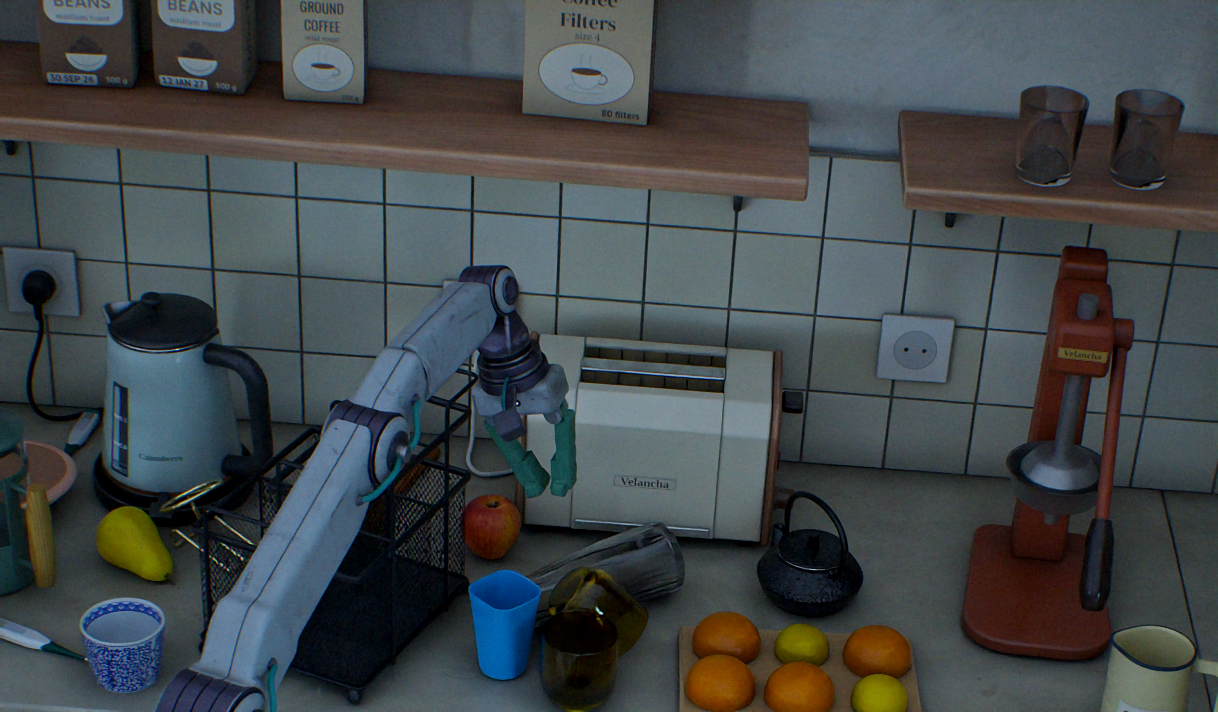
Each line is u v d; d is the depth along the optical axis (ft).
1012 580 8.911
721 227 9.078
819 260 9.147
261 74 8.682
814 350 9.358
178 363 8.670
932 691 8.426
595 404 8.783
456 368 7.412
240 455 9.103
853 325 9.292
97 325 9.406
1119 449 9.555
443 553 8.671
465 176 9.001
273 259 9.220
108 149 8.990
